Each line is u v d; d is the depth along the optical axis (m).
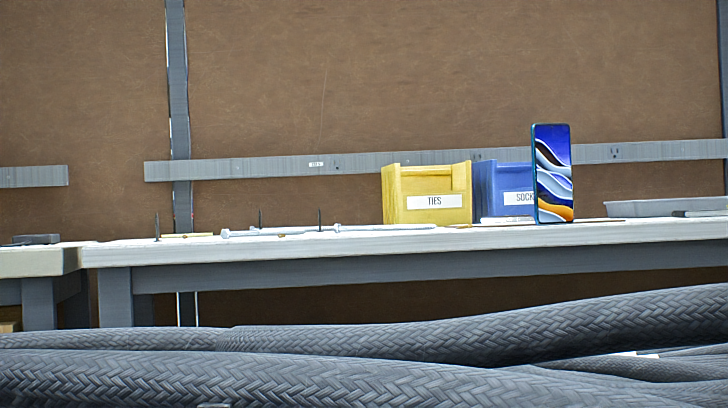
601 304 0.457
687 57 3.439
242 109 3.338
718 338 0.445
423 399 0.312
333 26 3.360
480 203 3.084
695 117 3.439
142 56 3.318
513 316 0.464
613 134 3.420
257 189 3.339
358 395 0.320
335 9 3.361
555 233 2.415
